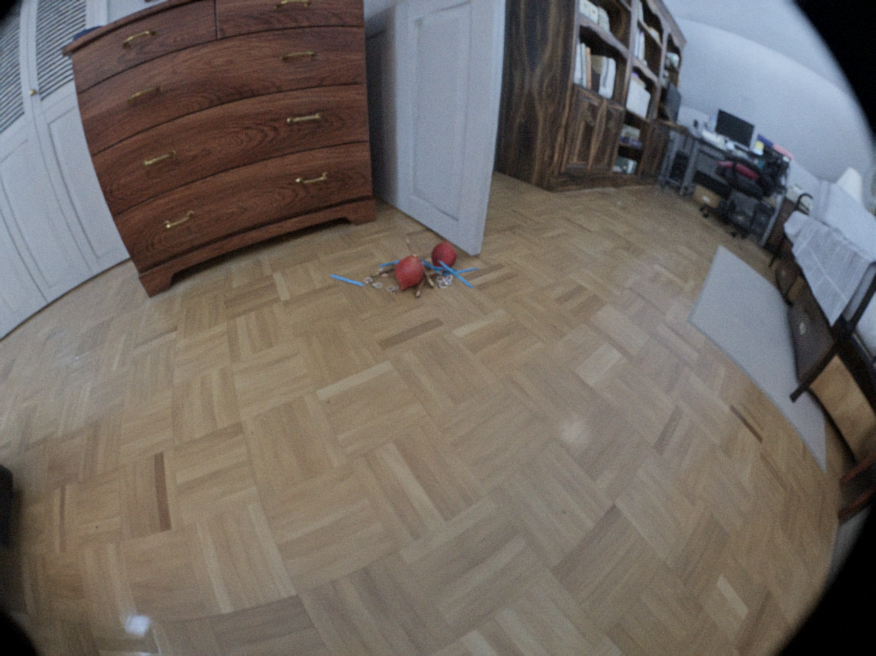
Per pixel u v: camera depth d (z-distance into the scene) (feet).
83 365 1.638
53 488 0.778
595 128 4.089
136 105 1.299
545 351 1.842
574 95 3.368
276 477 1.230
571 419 1.448
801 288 1.908
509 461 1.300
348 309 2.181
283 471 1.258
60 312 2.256
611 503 1.051
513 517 1.084
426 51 1.948
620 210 4.338
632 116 5.209
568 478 1.194
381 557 0.975
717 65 3.370
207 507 1.055
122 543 0.757
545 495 1.145
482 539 1.021
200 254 2.487
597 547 0.900
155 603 0.585
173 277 2.651
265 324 2.062
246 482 1.191
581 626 0.624
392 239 3.037
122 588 0.561
